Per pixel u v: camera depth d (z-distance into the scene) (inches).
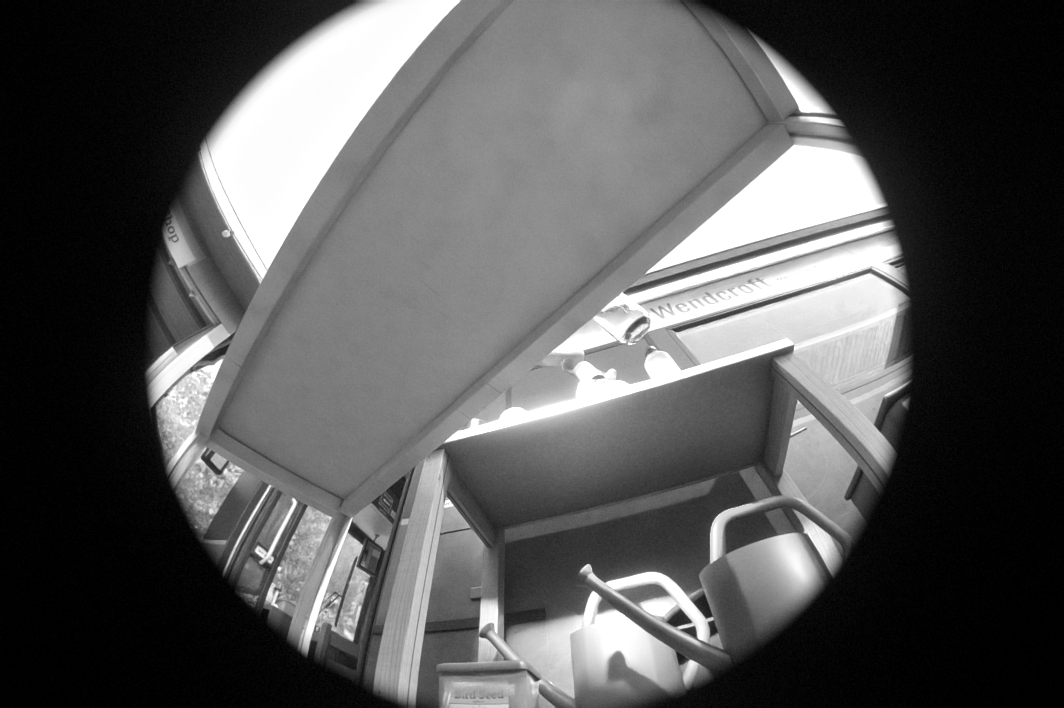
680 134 16.72
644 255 18.60
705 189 17.08
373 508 93.48
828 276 65.36
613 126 16.51
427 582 22.30
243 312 86.60
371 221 18.45
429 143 16.59
